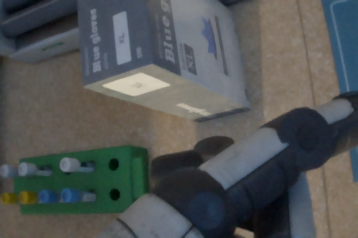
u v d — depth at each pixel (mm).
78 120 662
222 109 524
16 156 712
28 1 615
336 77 504
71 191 541
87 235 629
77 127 661
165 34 388
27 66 727
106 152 580
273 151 167
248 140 172
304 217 171
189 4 450
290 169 168
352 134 183
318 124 176
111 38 379
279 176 166
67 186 602
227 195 157
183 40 417
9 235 699
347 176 485
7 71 748
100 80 378
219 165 163
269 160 165
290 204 176
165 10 398
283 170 167
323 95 509
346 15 504
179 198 152
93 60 385
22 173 578
